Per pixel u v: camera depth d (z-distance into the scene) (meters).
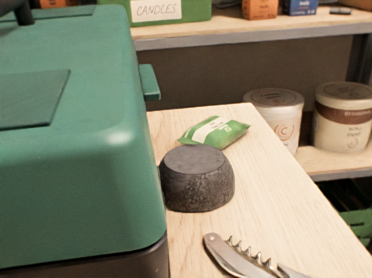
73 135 0.125
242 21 0.833
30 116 0.137
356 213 1.119
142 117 0.152
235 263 0.273
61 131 0.129
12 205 0.126
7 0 0.267
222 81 1.245
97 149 0.123
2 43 0.268
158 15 0.830
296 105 0.959
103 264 0.140
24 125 0.132
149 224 0.138
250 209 0.339
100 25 0.312
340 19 0.791
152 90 0.270
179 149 0.371
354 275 0.267
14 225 0.129
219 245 0.290
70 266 0.138
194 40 0.777
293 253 0.289
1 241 0.130
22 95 0.158
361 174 0.994
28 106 0.146
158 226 0.142
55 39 0.270
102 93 0.161
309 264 0.278
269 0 0.815
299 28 0.786
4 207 0.126
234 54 1.204
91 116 0.139
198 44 0.782
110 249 0.137
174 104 1.268
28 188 0.124
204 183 0.329
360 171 0.989
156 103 1.260
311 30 0.791
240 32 0.779
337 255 0.284
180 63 1.201
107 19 0.337
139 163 0.131
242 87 1.262
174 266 0.284
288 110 0.954
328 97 0.994
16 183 0.123
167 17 0.834
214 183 0.332
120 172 0.127
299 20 0.806
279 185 0.370
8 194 0.124
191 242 0.306
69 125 0.133
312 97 1.306
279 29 0.784
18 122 0.133
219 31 0.774
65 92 0.165
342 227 0.312
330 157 1.035
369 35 1.211
